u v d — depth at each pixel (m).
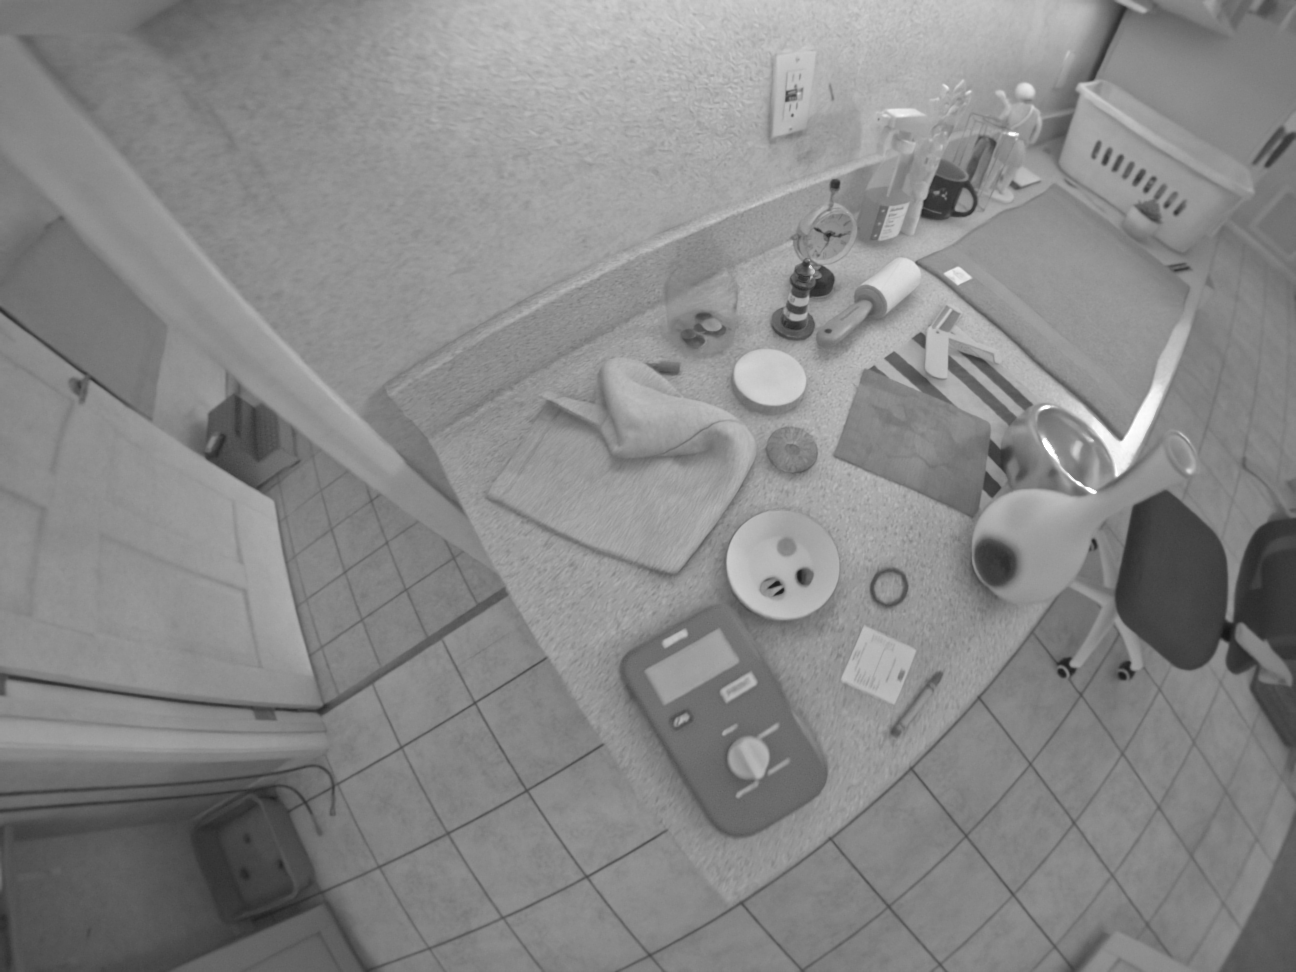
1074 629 1.128
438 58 0.246
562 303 0.499
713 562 0.443
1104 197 0.738
